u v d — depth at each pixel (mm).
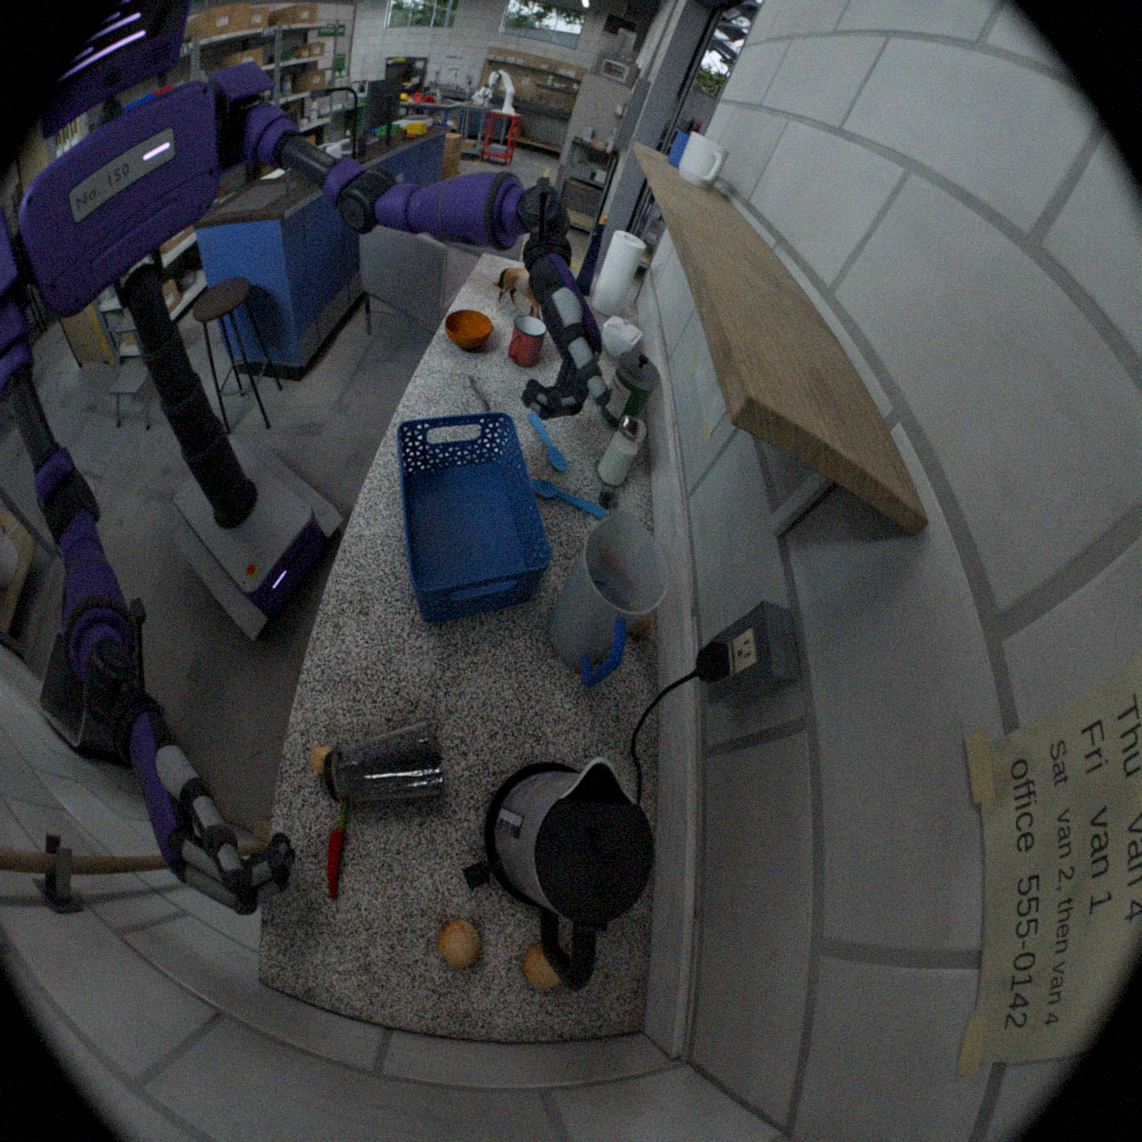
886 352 273
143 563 1072
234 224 956
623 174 2453
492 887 435
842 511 331
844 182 298
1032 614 127
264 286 1250
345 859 390
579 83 4610
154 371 544
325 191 540
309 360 1763
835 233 331
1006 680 141
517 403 811
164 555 1134
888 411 274
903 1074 84
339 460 1621
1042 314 97
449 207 544
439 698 522
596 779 363
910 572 242
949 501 207
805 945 239
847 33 189
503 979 381
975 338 168
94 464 1060
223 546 1027
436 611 532
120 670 263
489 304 958
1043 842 77
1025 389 128
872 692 262
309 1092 141
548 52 4093
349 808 420
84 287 215
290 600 1257
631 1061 313
